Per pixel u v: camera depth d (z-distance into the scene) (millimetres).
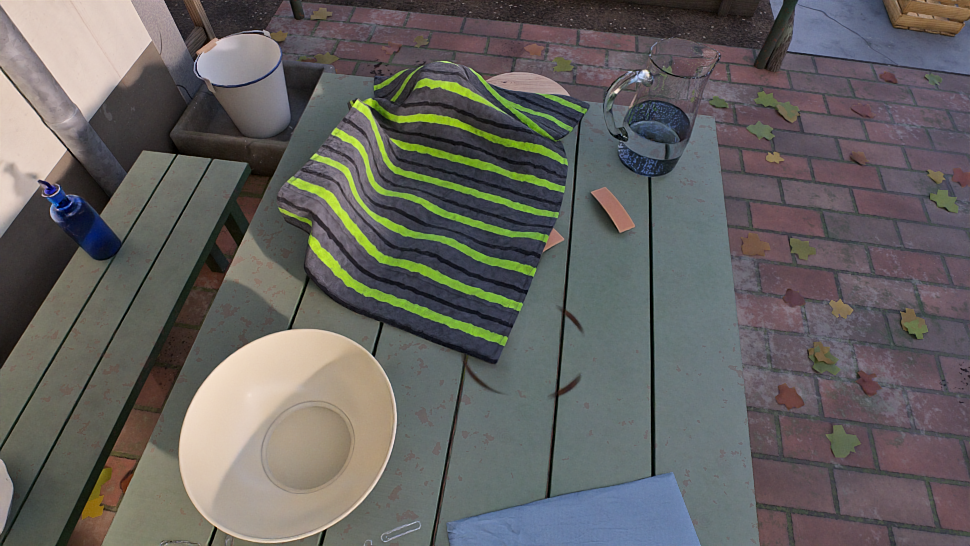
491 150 987
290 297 838
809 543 1341
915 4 2419
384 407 687
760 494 1404
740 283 1749
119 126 1658
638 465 712
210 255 1654
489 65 2314
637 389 768
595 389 767
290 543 656
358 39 2399
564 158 993
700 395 764
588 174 983
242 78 1999
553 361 789
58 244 1493
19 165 1341
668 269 877
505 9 2536
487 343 797
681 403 758
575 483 699
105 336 1136
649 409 752
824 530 1358
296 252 883
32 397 1062
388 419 674
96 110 1560
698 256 891
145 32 1708
